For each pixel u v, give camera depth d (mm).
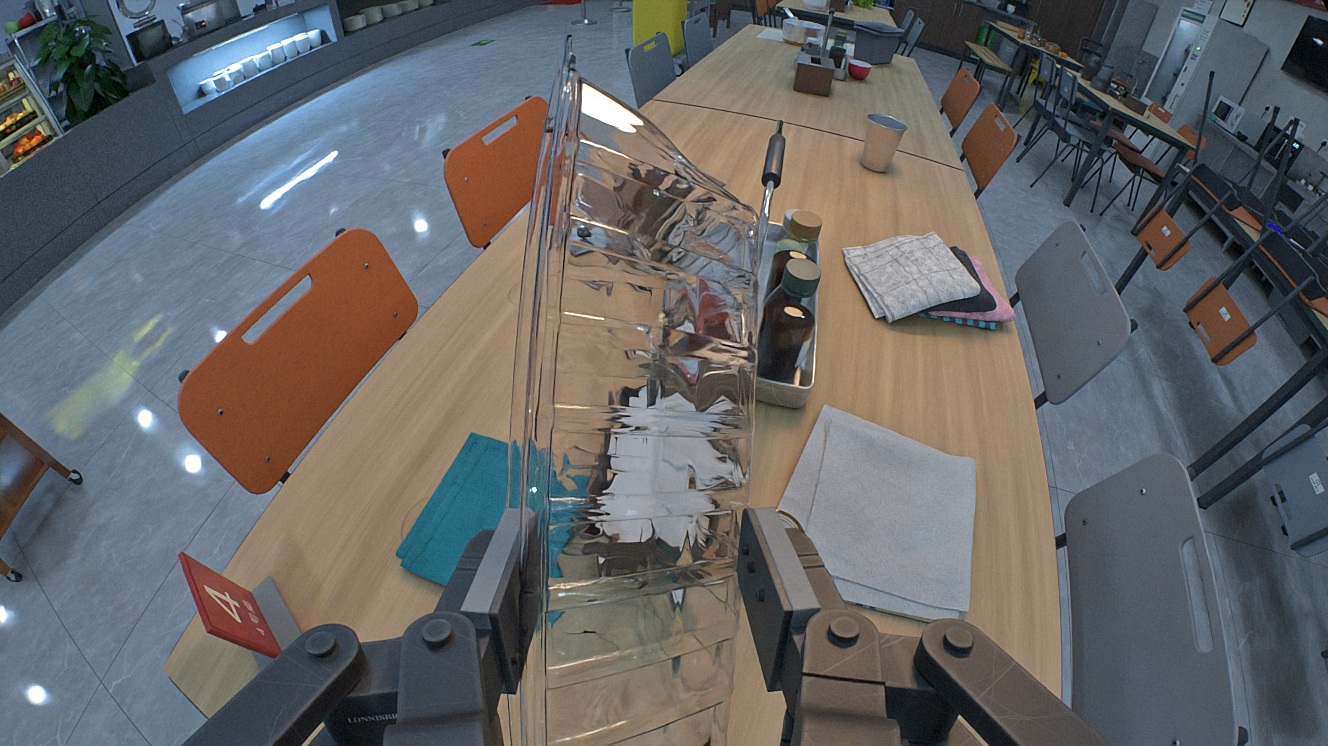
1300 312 843
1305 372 803
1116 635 361
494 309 573
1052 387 648
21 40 2271
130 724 686
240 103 3071
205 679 277
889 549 381
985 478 435
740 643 342
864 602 355
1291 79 1916
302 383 550
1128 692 312
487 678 71
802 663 65
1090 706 345
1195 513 328
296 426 547
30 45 2389
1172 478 373
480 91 3331
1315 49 1571
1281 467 765
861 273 622
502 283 605
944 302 554
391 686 61
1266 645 804
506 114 842
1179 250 1360
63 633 771
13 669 651
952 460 428
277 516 384
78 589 865
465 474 424
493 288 599
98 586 889
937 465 428
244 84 3030
